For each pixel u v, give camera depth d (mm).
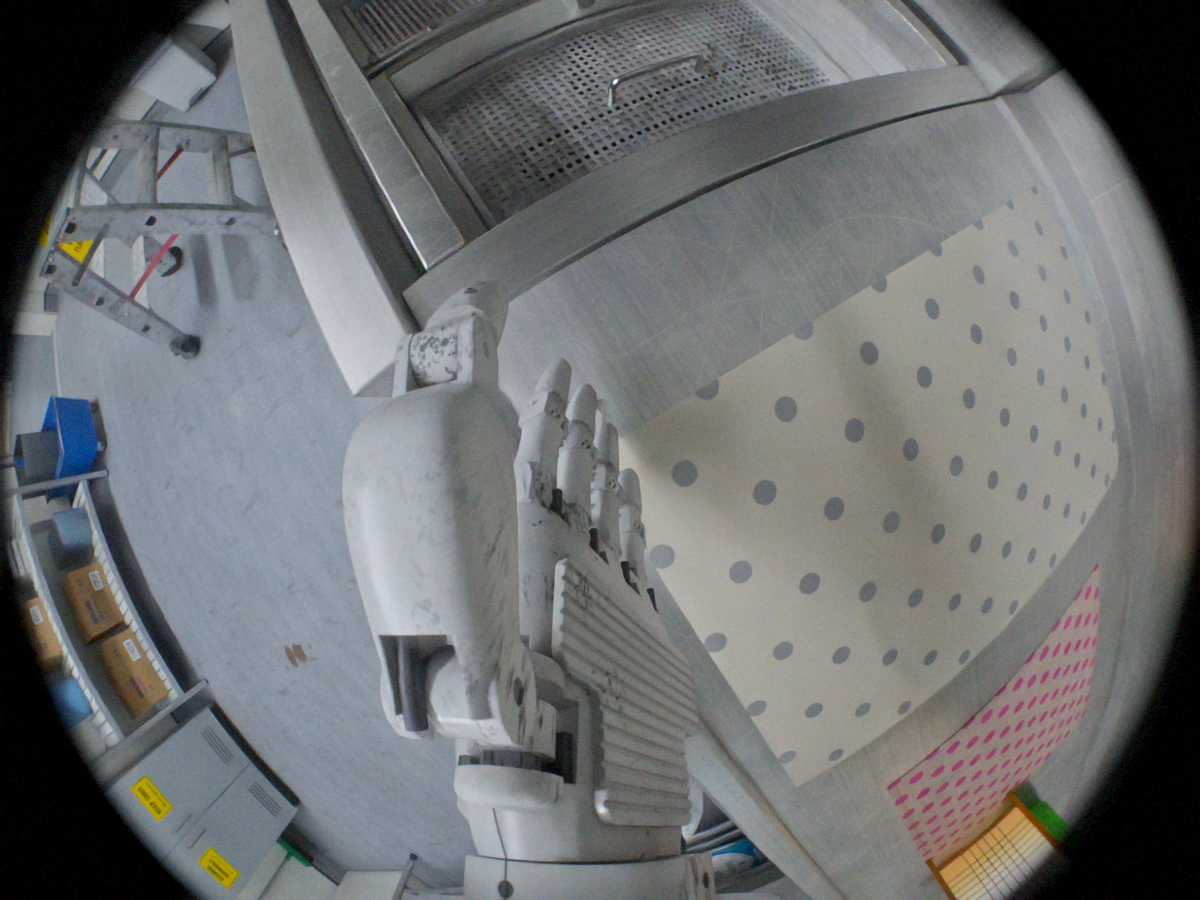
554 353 213
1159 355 159
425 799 1231
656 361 213
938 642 229
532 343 212
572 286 209
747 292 208
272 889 873
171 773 743
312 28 181
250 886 783
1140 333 179
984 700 239
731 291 208
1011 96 167
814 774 241
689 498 219
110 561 969
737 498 219
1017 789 261
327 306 198
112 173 865
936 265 202
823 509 219
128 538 1143
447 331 64
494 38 284
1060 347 204
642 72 277
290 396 1072
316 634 1154
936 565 223
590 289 209
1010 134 184
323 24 181
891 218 201
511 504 61
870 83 190
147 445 1094
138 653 953
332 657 1162
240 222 779
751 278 208
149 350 1053
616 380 214
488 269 210
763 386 212
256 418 1080
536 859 51
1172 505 173
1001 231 197
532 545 96
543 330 212
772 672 230
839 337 209
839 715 235
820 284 207
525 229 208
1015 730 244
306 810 1283
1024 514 219
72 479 865
